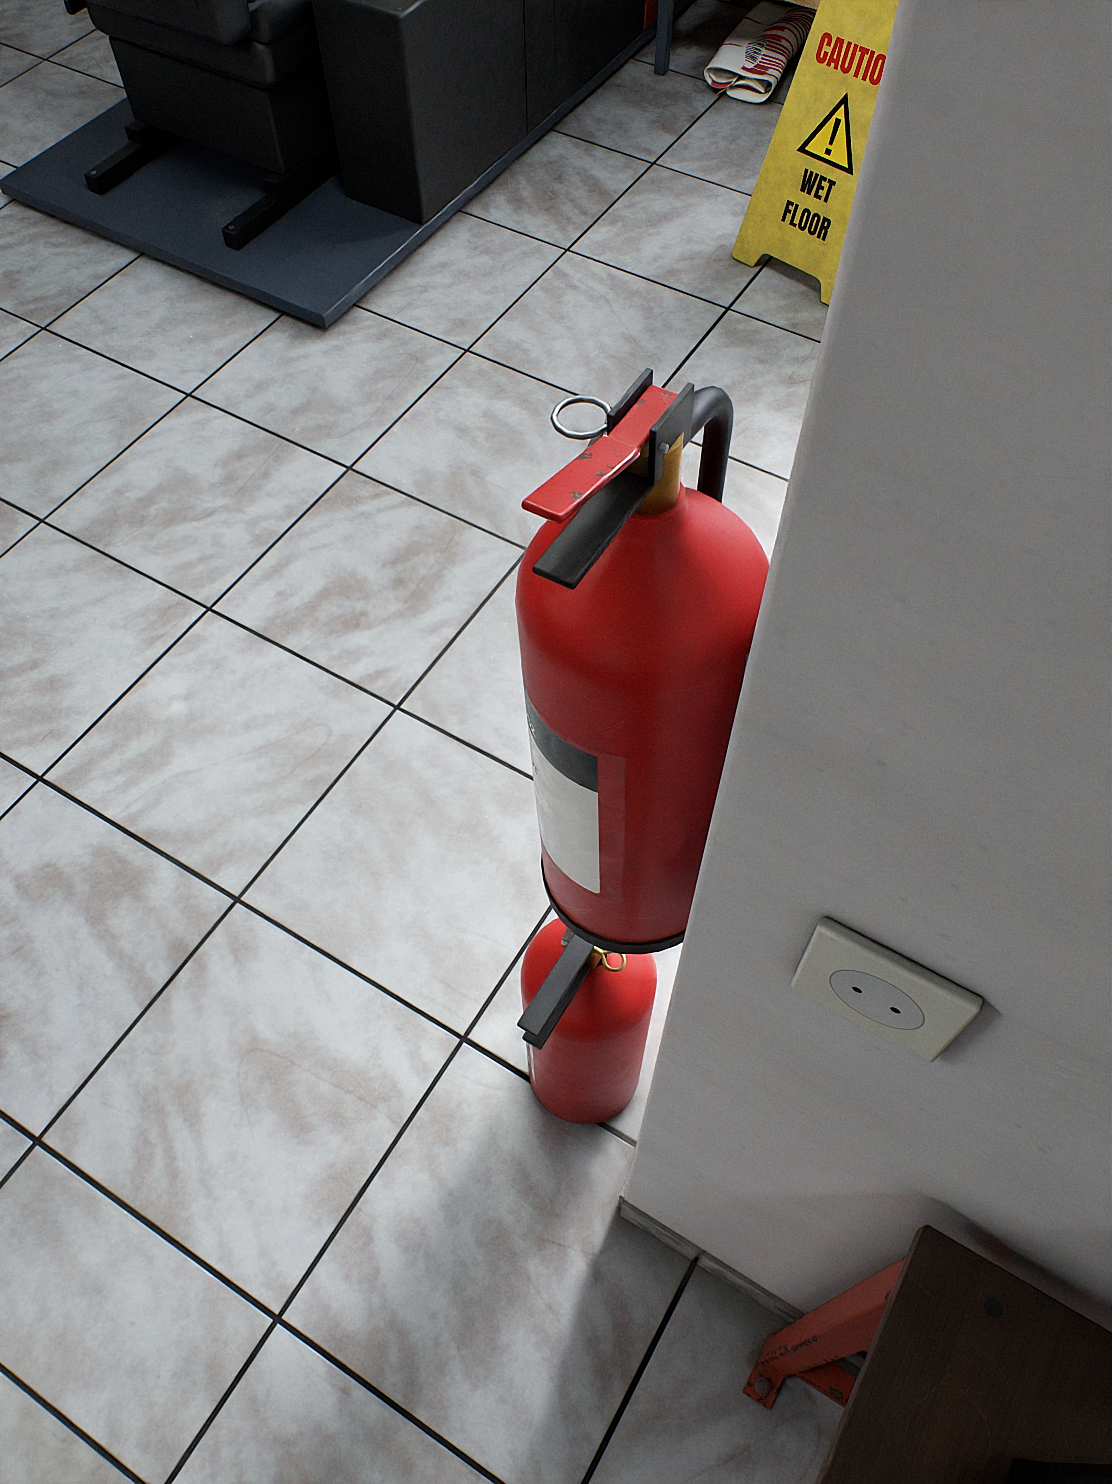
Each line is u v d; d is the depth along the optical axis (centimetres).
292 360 228.1
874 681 40.2
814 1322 103.6
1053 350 27.5
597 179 262.8
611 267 244.7
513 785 173.9
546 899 163.5
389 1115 146.8
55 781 174.4
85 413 219.6
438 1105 147.5
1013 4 22.6
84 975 157.3
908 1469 67.1
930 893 48.6
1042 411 28.9
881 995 56.2
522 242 249.5
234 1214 140.3
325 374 225.8
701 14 305.3
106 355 229.1
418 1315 134.2
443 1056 151.0
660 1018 153.8
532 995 118.0
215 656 187.5
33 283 241.8
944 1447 67.7
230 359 228.6
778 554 38.1
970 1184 71.3
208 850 167.9
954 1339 70.8
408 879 165.2
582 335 232.2
